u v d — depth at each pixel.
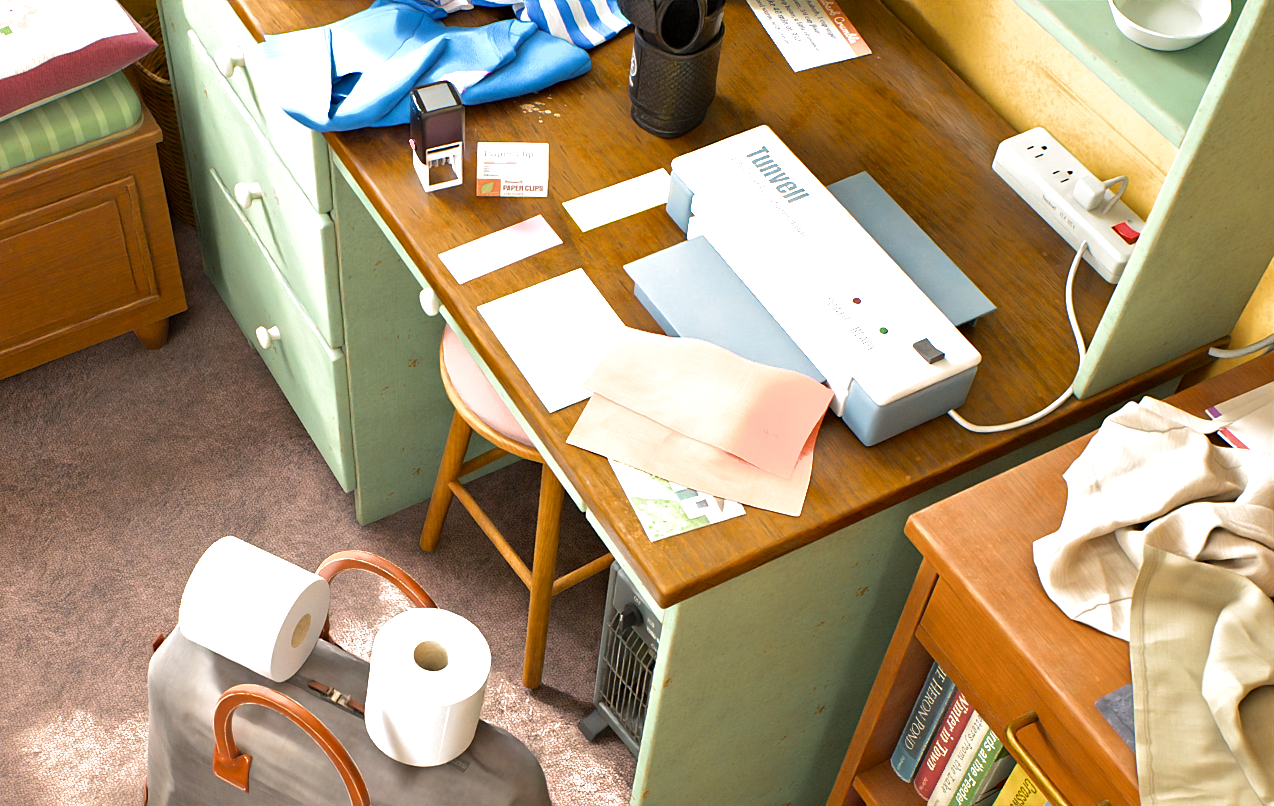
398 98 1.639
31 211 2.186
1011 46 1.648
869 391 1.386
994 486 1.360
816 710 1.754
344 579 2.303
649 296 1.493
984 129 1.645
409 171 1.628
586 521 2.348
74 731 2.183
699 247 1.524
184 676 1.826
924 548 1.344
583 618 2.262
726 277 1.504
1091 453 1.374
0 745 2.174
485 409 1.857
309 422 2.300
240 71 1.913
